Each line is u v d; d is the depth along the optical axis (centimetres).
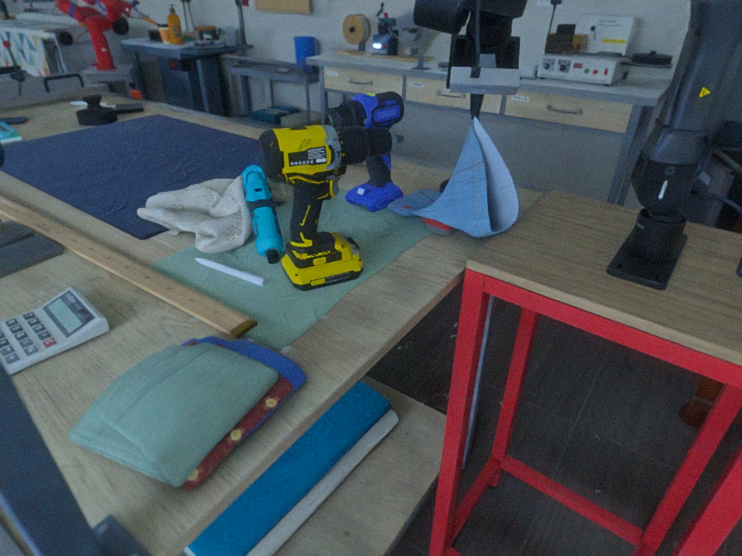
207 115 153.6
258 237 73.1
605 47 198.3
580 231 78.2
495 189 80.8
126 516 39.1
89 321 57.8
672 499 102.8
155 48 319.4
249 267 72.9
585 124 194.8
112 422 44.3
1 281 69.2
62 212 89.7
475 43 64.0
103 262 72.5
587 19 197.8
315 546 104.6
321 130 59.5
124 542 36.9
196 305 63.1
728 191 211.7
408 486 117.2
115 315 62.4
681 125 59.4
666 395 170.9
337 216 88.9
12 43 366.1
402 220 87.6
